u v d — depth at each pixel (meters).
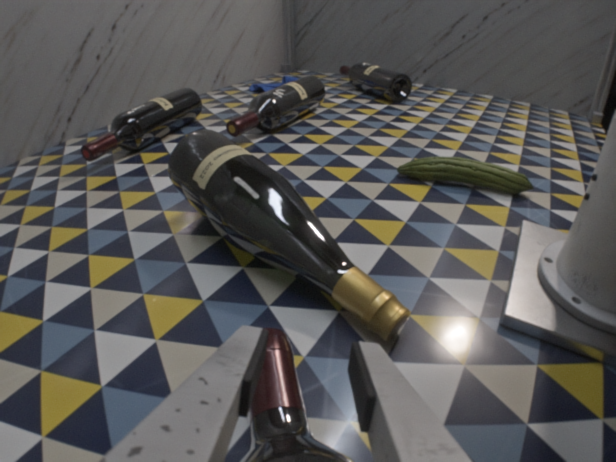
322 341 0.271
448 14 0.915
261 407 0.175
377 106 0.834
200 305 0.305
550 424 0.202
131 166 0.566
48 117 0.655
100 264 0.352
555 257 0.311
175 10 0.823
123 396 0.229
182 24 0.857
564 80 0.830
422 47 1.007
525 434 0.199
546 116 0.810
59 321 0.285
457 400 0.224
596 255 0.246
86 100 0.716
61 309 0.297
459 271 0.335
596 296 0.253
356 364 0.093
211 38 0.953
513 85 0.917
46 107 0.645
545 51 0.822
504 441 0.197
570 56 0.791
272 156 0.579
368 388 0.077
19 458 0.183
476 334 0.271
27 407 0.214
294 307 0.302
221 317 0.293
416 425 0.062
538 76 0.865
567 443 0.189
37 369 0.242
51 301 0.305
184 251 0.370
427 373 0.244
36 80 0.608
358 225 0.405
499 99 0.935
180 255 0.364
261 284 0.326
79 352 0.259
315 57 1.221
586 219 0.254
